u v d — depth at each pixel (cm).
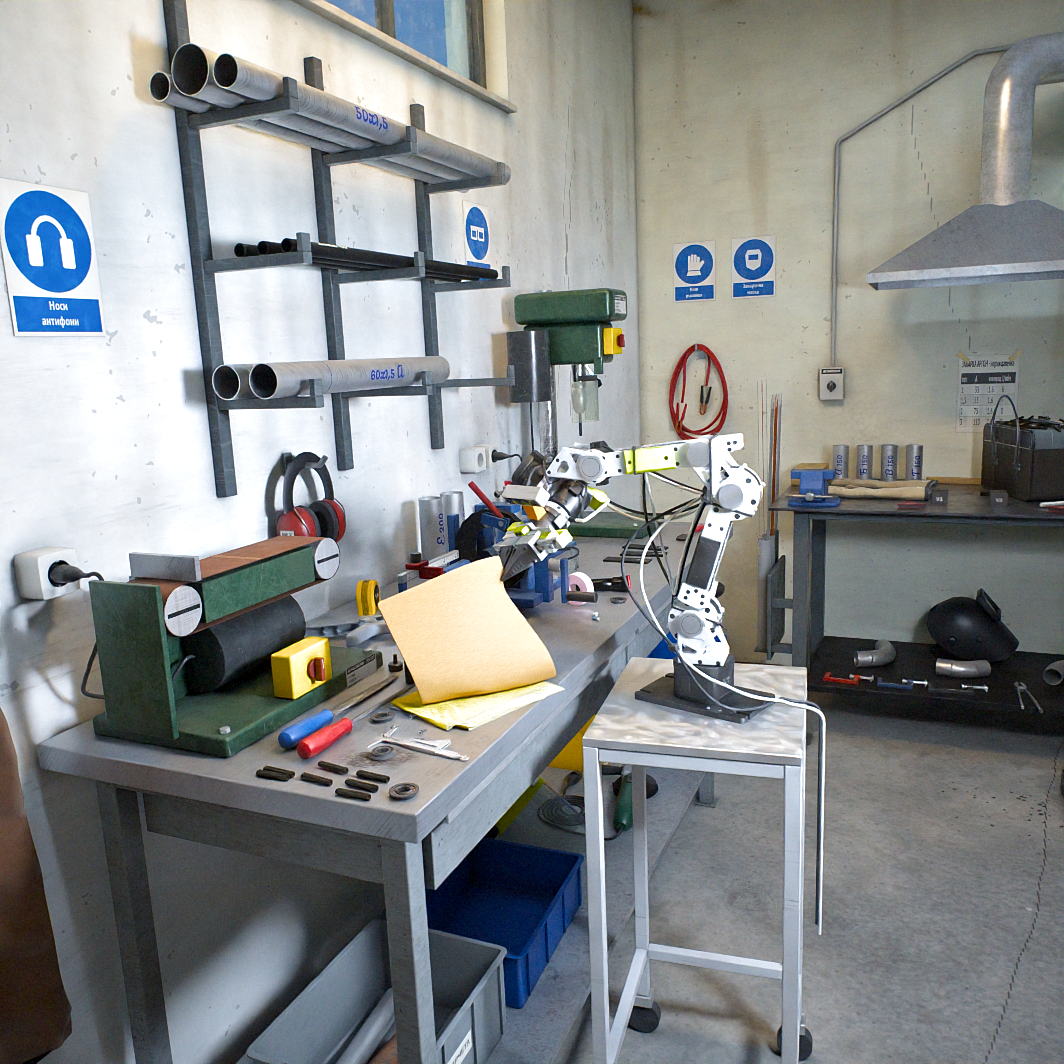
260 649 147.6
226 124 155.3
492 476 275.2
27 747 135.2
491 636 145.7
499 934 204.4
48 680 138.0
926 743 329.1
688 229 388.2
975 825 272.7
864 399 373.4
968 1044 188.6
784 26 358.9
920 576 377.8
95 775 131.3
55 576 131.3
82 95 139.6
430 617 143.6
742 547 405.1
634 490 407.9
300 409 190.6
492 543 206.0
